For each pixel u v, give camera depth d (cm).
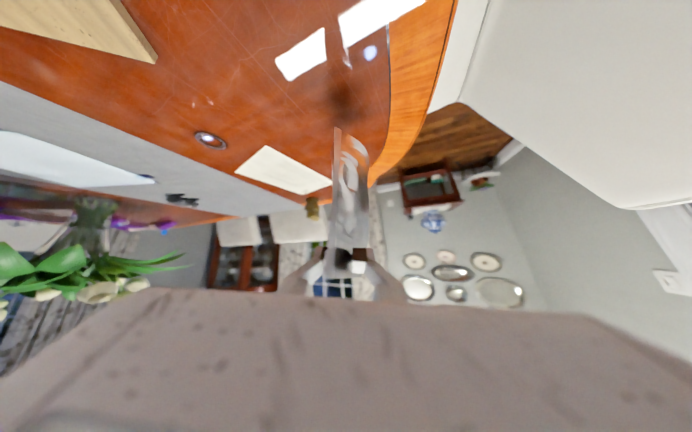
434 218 129.0
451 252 142.4
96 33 13.4
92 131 25.4
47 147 28.4
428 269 147.8
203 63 16.8
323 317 5.4
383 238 172.4
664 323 61.0
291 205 72.4
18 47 15.0
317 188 53.0
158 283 192.0
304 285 7.4
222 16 13.5
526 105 29.2
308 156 34.4
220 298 6.2
